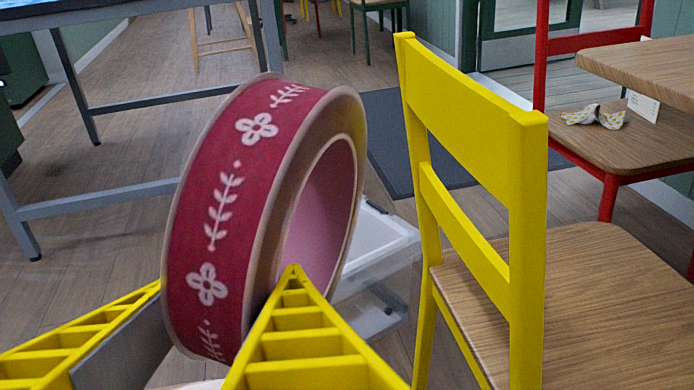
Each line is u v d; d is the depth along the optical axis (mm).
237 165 127
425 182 750
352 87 3304
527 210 420
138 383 124
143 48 5157
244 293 123
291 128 132
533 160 395
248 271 122
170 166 2471
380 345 1328
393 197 1995
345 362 88
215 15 6631
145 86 3834
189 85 3731
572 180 1985
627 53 913
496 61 3278
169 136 2836
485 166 473
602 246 889
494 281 548
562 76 3118
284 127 132
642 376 644
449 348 1297
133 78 4092
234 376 87
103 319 131
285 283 135
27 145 2944
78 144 2870
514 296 487
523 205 418
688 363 654
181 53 4750
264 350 102
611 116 1360
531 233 434
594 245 894
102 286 1667
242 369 90
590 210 1788
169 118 3112
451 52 3395
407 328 1373
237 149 129
